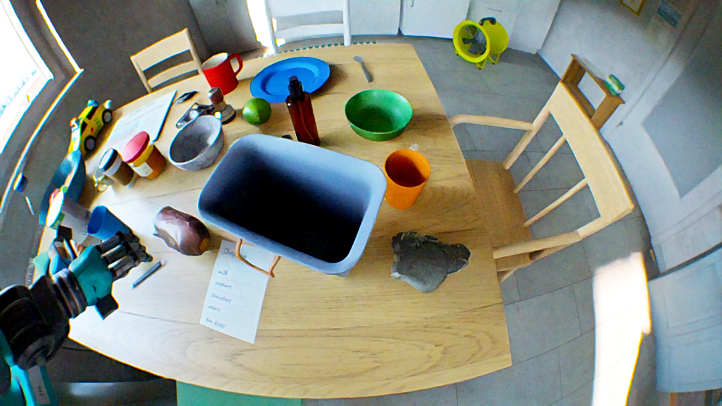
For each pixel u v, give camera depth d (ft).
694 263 1.674
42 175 1.443
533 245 1.295
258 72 1.988
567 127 1.360
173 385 2.028
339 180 0.987
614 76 3.716
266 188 1.241
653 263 3.261
